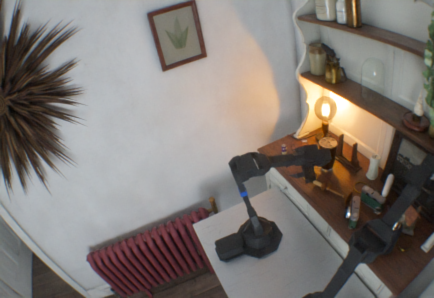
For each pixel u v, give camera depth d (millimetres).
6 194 1139
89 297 1793
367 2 823
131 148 1379
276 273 1013
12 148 958
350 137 1298
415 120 766
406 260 751
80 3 919
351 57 1071
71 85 1084
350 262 621
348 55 1083
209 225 1287
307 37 1169
